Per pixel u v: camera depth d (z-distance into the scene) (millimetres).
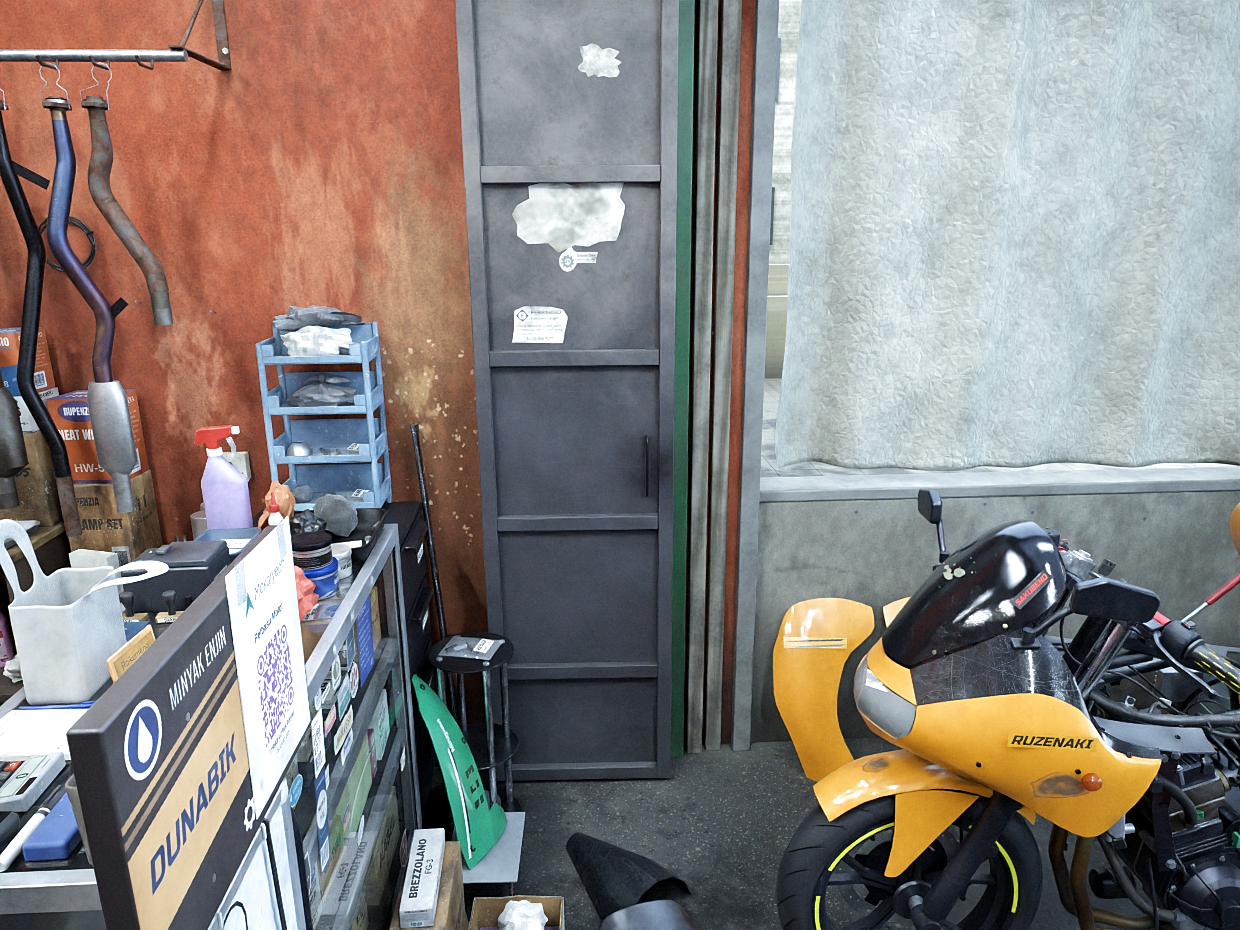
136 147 2373
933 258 2617
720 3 2356
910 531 2812
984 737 1604
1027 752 1582
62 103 2008
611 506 2563
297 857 958
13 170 2050
